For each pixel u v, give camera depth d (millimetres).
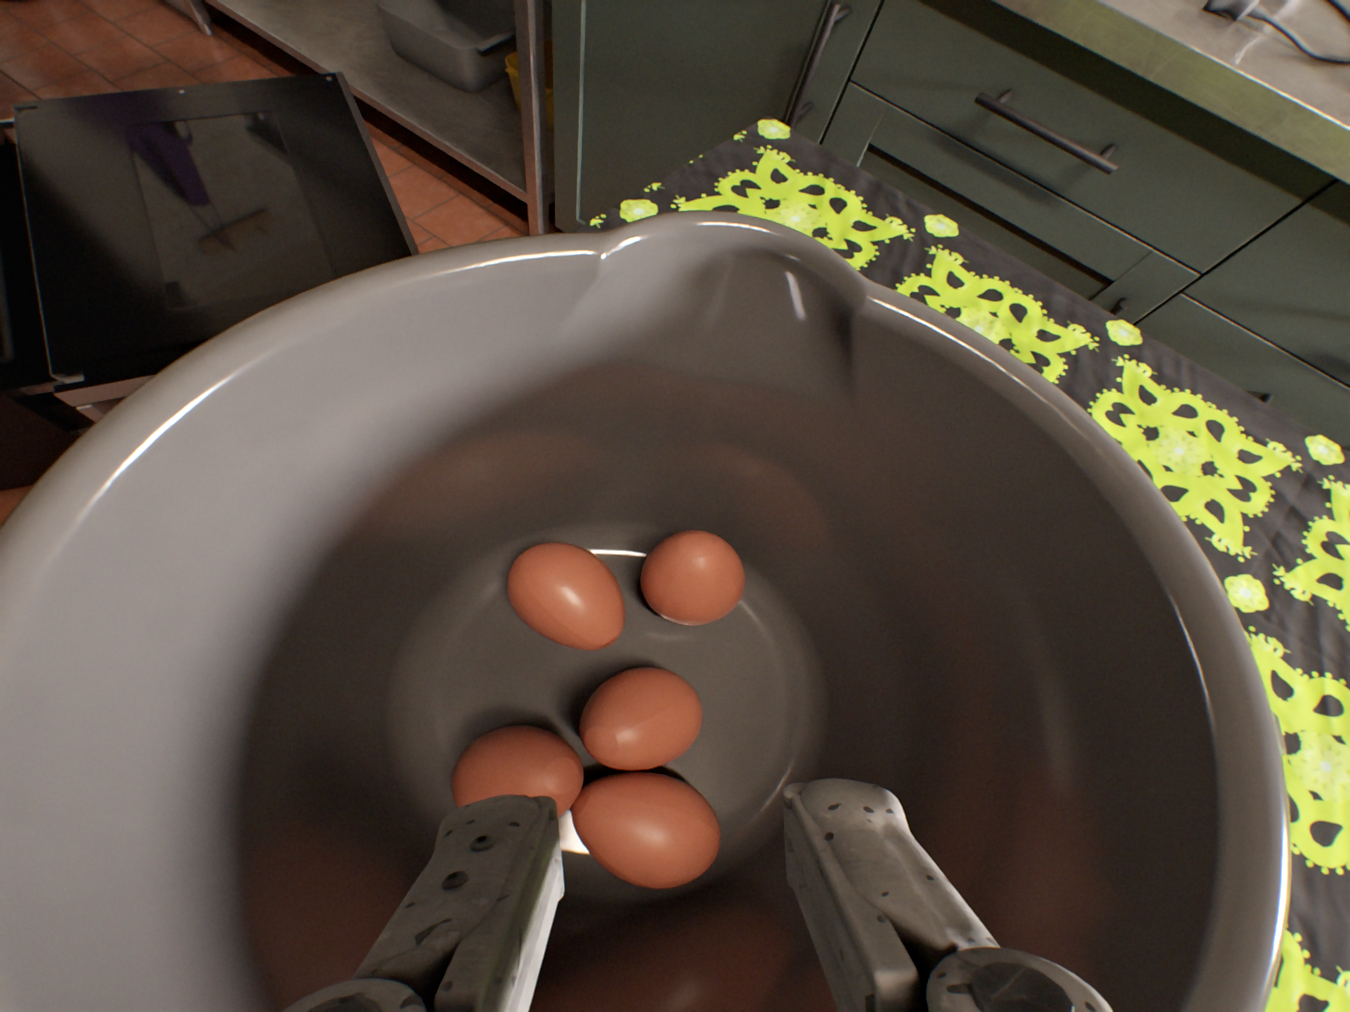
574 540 427
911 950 58
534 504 381
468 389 273
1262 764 183
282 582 260
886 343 248
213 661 229
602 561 388
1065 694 242
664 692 344
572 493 382
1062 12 630
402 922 62
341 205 1175
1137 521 217
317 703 293
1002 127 757
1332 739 447
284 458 233
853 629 367
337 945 222
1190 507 514
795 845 79
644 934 303
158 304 1043
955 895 63
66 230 1080
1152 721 209
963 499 273
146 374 1003
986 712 275
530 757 315
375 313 217
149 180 1146
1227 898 171
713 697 403
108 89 1587
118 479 181
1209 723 194
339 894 244
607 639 373
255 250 1112
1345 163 591
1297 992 378
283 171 1193
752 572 425
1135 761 210
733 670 411
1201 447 541
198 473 205
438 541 354
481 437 305
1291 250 682
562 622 362
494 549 404
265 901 212
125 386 1005
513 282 233
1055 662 248
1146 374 568
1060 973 52
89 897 162
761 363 283
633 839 312
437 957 58
